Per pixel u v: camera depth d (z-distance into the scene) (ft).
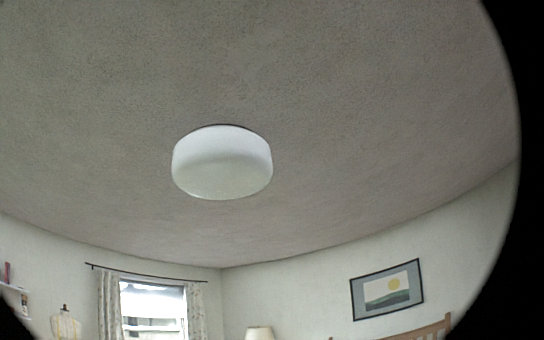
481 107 2.343
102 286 6.970
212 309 10.668
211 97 2.182
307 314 8.440
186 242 6.673
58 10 1.249
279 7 1.494
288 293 9.456
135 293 8.126
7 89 1.704
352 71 1.975
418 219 7.281
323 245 8.667
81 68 1.738
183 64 1.859
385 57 1.825
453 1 1.210
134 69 1.842
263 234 6.223
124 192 3.745
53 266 6.184
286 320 8.850
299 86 2.121
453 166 3.955
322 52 1.816
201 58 1.827
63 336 4.228
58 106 2.052
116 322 6.486
